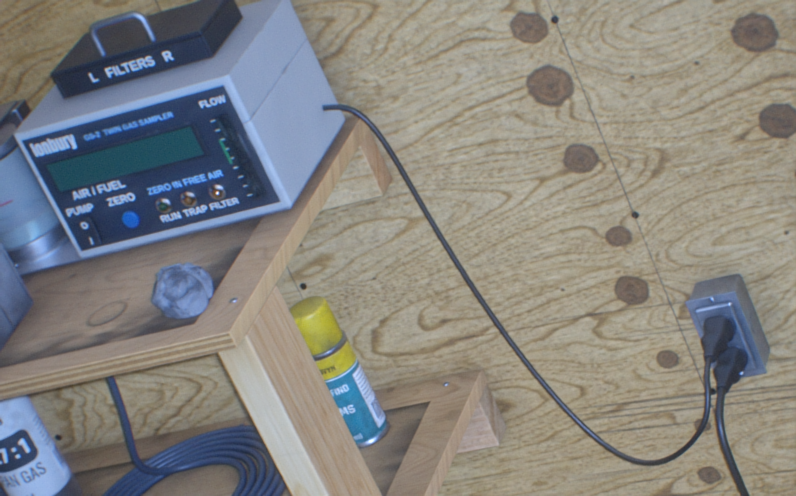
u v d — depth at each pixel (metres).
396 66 2.423
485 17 2.364
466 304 2.573
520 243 2.509
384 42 2.410
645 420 2.602
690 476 2.630
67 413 2.813
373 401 2.556
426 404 2.593
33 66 2.538
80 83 2.350
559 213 2.475
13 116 2.488
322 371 2.519
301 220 2.294
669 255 2.470
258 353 2.173
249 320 2.169
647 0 2.308
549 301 2.543
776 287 2.460
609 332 2.546
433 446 2.509
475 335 2.594
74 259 2.416
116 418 2.798
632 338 2.543
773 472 2.598
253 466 2.613
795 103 2.331
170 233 2.359
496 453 2.682
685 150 2.393
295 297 2.627
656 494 2.657
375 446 2.559
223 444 2.686
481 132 2.443
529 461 2.676
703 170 2.402
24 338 2.308
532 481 2.692
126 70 2.327
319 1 2.402
